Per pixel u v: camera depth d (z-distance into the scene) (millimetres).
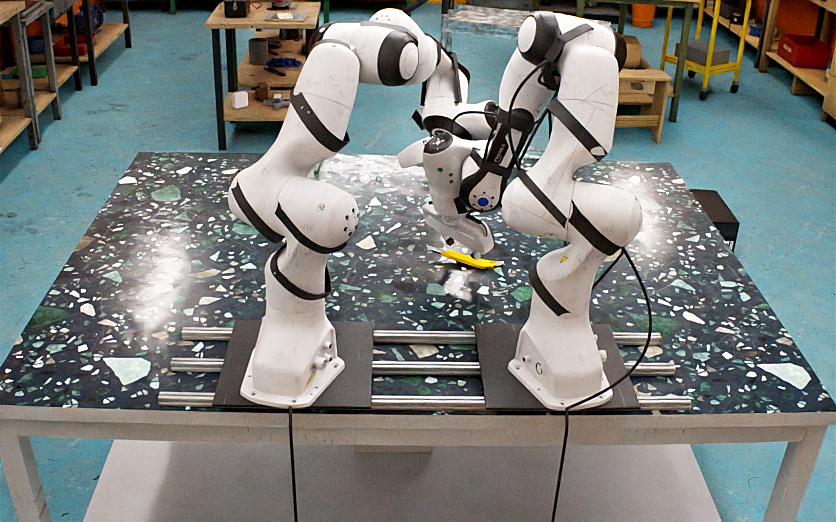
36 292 3657
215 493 2342
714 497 2731
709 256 2291
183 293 2033
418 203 2506
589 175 2733
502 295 2079
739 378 1815
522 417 1692
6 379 1713
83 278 2074
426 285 2107
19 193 4517
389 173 2687
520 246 2300
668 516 2324
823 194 4895
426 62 1804
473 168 1928
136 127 5408
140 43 7130
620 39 1693
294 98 1578
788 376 1825
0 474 2683
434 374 1790
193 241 2259
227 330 1872
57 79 5657
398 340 1885
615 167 2800
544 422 1699
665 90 5312
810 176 5124
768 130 5808
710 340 1939
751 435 1751
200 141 5225
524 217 1611
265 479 2401
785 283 3965
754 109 6191
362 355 1798
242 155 2775
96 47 6275
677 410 1715
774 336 1961
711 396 1758
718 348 1912
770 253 4223
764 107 6247
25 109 4925
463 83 2037
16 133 4735
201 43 7153
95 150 5062
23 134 5268
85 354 1803
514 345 1850
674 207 2552
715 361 1867
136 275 2097
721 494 2743
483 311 2014
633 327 1976
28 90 4886
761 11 8275
